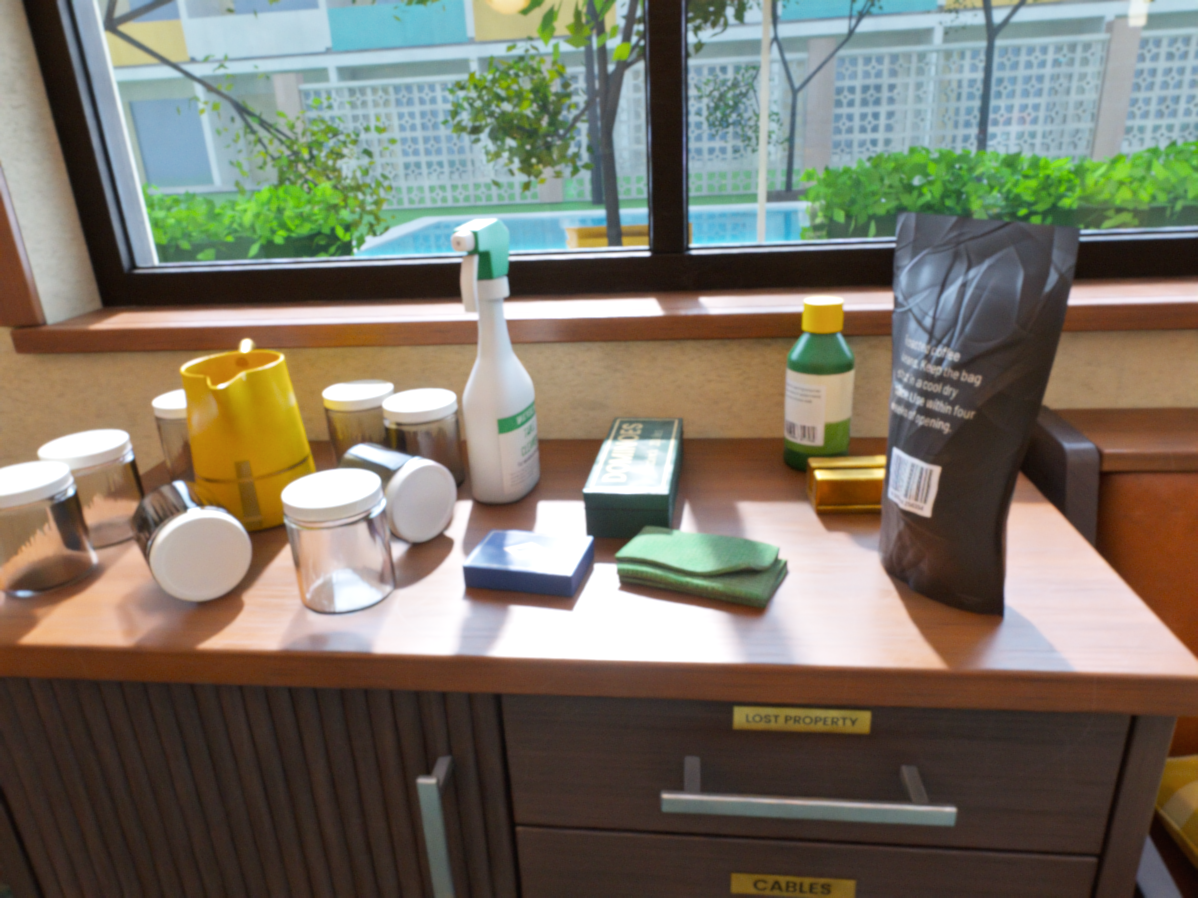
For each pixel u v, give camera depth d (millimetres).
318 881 712
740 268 993
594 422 979
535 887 685
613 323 903
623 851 659
